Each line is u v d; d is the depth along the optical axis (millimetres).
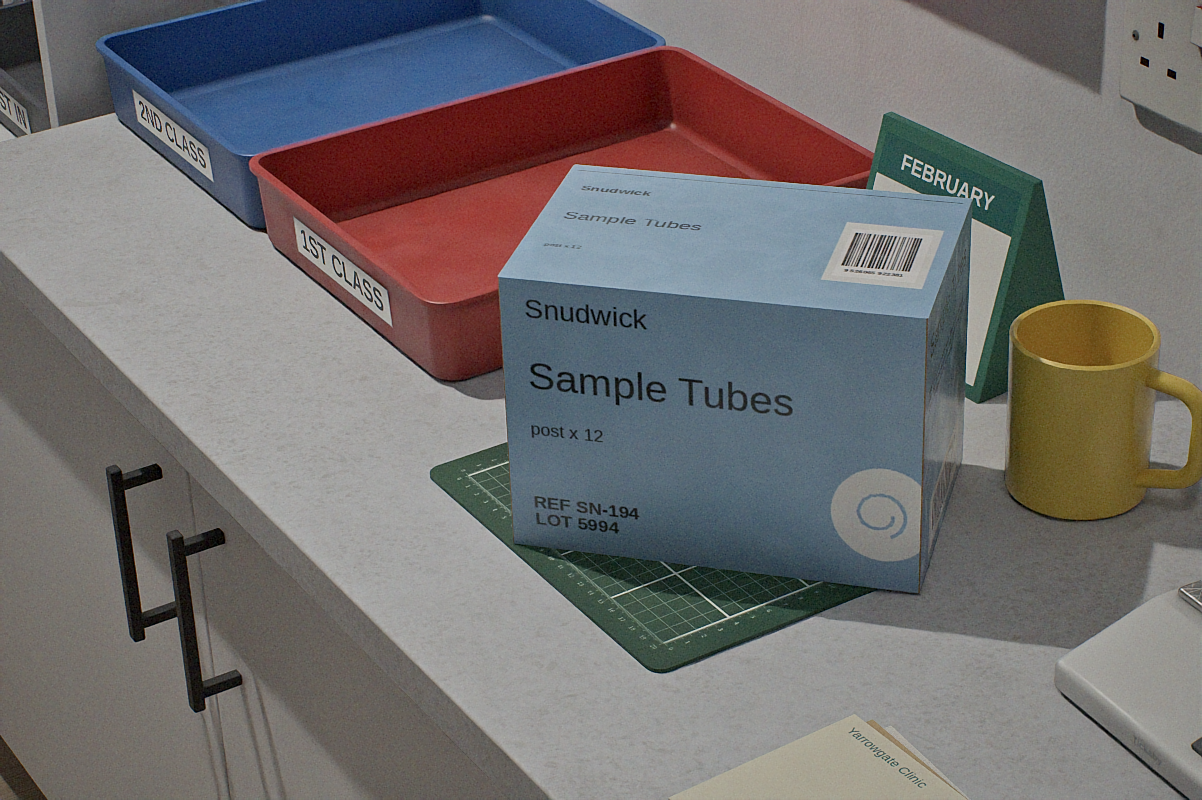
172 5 1998
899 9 1716
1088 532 1432
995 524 1442
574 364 1369
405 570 1421
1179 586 1384
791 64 1842
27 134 2129
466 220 1787
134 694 1887
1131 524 1437
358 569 1423
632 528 1409
